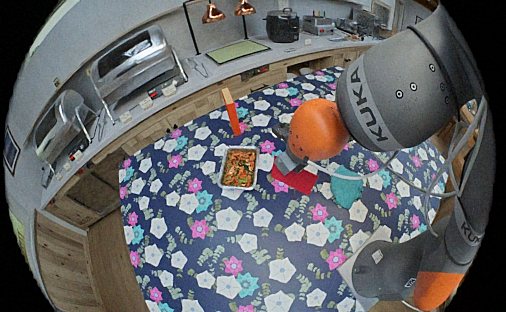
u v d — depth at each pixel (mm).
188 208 661
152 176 772
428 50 61
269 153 768
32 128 547
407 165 621
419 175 574
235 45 1302
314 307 388
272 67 1214
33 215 436
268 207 630
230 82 1143
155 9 844
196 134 893
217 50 1278
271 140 808
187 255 549
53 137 554
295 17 1063
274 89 1044
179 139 890
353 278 400
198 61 1228
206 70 1090
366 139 168
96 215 1231
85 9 380
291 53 1143
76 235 1055
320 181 661
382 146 157
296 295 429
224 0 1062
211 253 550
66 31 376
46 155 567
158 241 584
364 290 338
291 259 509
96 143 838
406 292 214
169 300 436
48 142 523
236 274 499
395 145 139
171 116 1087
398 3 1625
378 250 377
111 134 863
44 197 649
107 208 1309
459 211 69
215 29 1276
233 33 1394
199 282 486
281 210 617
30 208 416
